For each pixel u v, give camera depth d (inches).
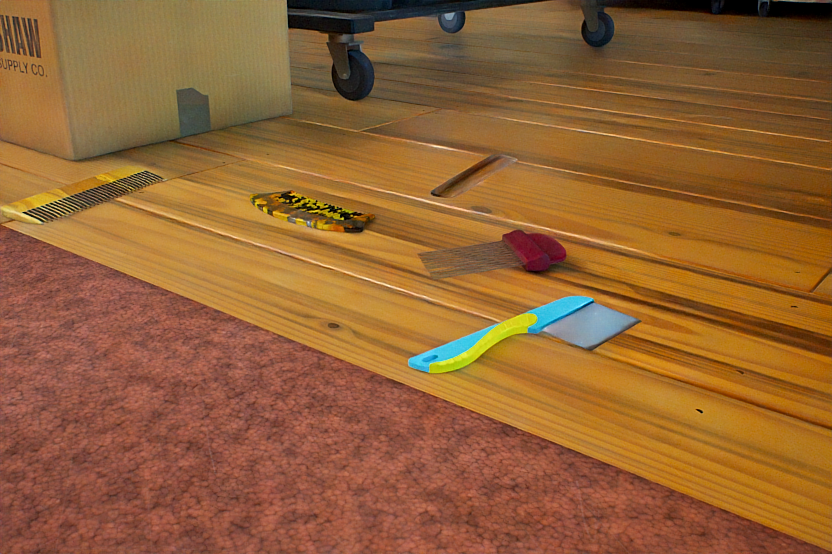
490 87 55.48
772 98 52.40
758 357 20.88
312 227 29.56
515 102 50.83
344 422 17.65
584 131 43.80
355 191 33.71
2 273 25.06
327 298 24.09
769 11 106.16
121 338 21.17
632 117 47.00
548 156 39.02
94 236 28.77
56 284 24.32
